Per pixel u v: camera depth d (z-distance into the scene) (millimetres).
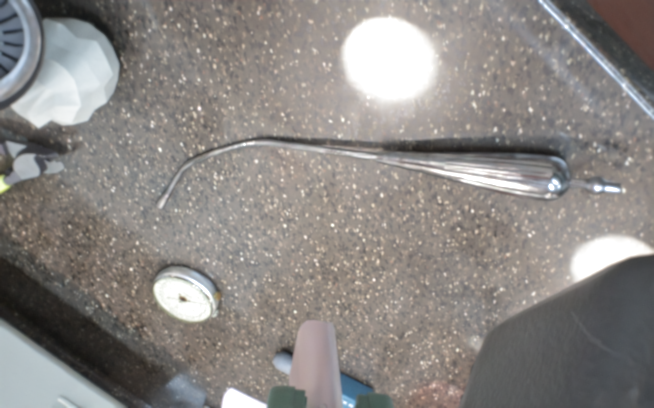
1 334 534
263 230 498
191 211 506
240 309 558
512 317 51
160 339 613
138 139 479
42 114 418
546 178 383
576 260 439
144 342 623
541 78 373
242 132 450
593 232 423
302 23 392
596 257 433
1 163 533
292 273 516
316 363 269
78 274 590
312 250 497
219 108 444
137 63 440
